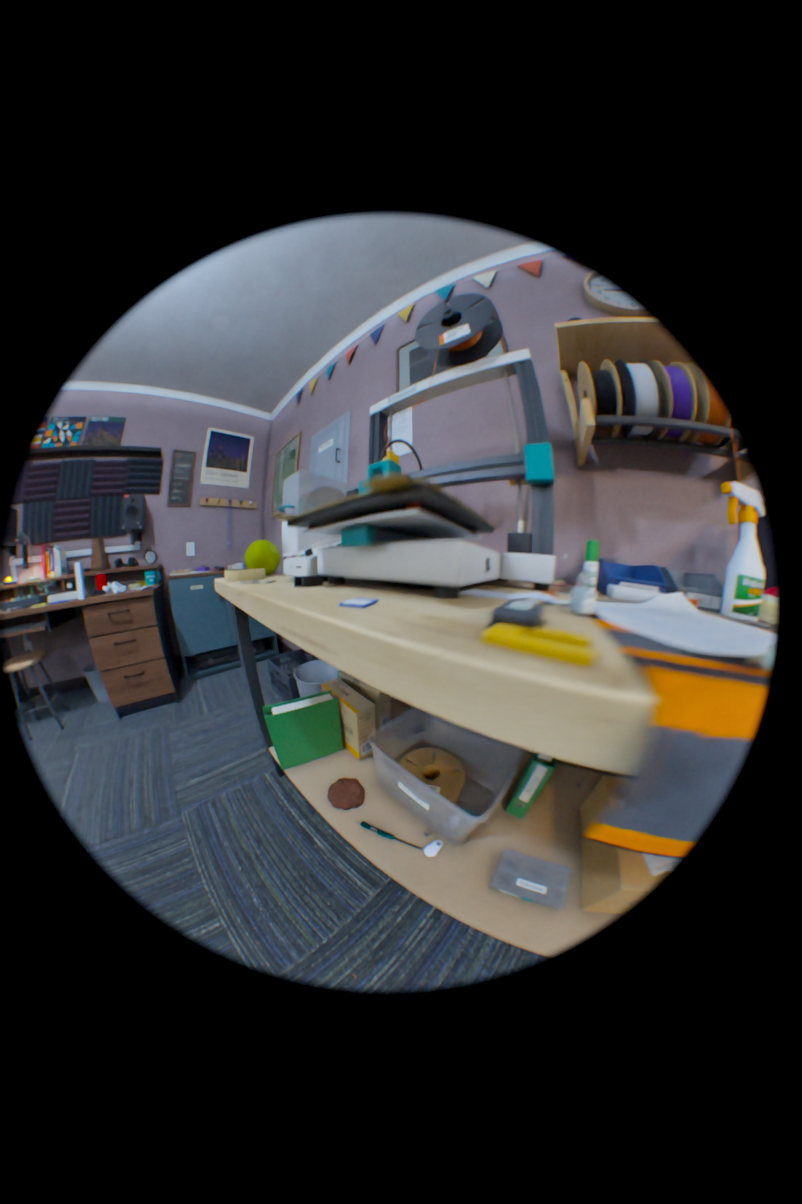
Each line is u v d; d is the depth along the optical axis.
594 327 0.156
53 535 0.459
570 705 0.058
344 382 0.961
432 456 0.732
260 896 0.227
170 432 0.997
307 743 0.583
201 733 0.788
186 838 0.304
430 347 0.292
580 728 0.055
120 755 0.455
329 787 0.501
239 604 0.314
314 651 0.161
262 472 1.749
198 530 1.417
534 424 0.268
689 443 0.160
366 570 0.280
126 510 0.815
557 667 0.070
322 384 1.095
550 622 0.134
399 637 0.109
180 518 1.275
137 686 0.743
